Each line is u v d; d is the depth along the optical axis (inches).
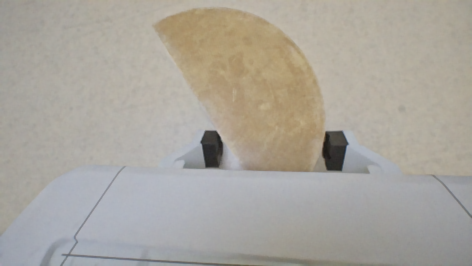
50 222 3.34
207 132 5.73
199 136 5.61
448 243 2.60
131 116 6.83
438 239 2.65
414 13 6.43
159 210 3.37
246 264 2.72
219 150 5.89
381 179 3.49
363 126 6.10
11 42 7.71
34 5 7.85
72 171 4.30
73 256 2.98
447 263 2.42
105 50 7.27
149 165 6.54
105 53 7.25
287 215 3.12
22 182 6.87
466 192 3.13
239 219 3.13
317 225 2.95
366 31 6.49
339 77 6.37
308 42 6.61
